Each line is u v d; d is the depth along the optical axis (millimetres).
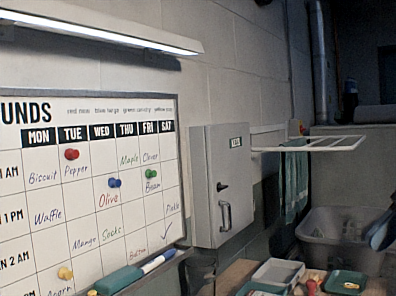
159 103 828
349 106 2124
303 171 1498
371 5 3397
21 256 510
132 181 742
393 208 387
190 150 942
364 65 3507
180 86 932
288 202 1284
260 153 1429
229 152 1005
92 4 663
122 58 740
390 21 3315
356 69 3557
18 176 512
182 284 923
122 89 740
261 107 1449
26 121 526
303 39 2146
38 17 444
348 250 1139
